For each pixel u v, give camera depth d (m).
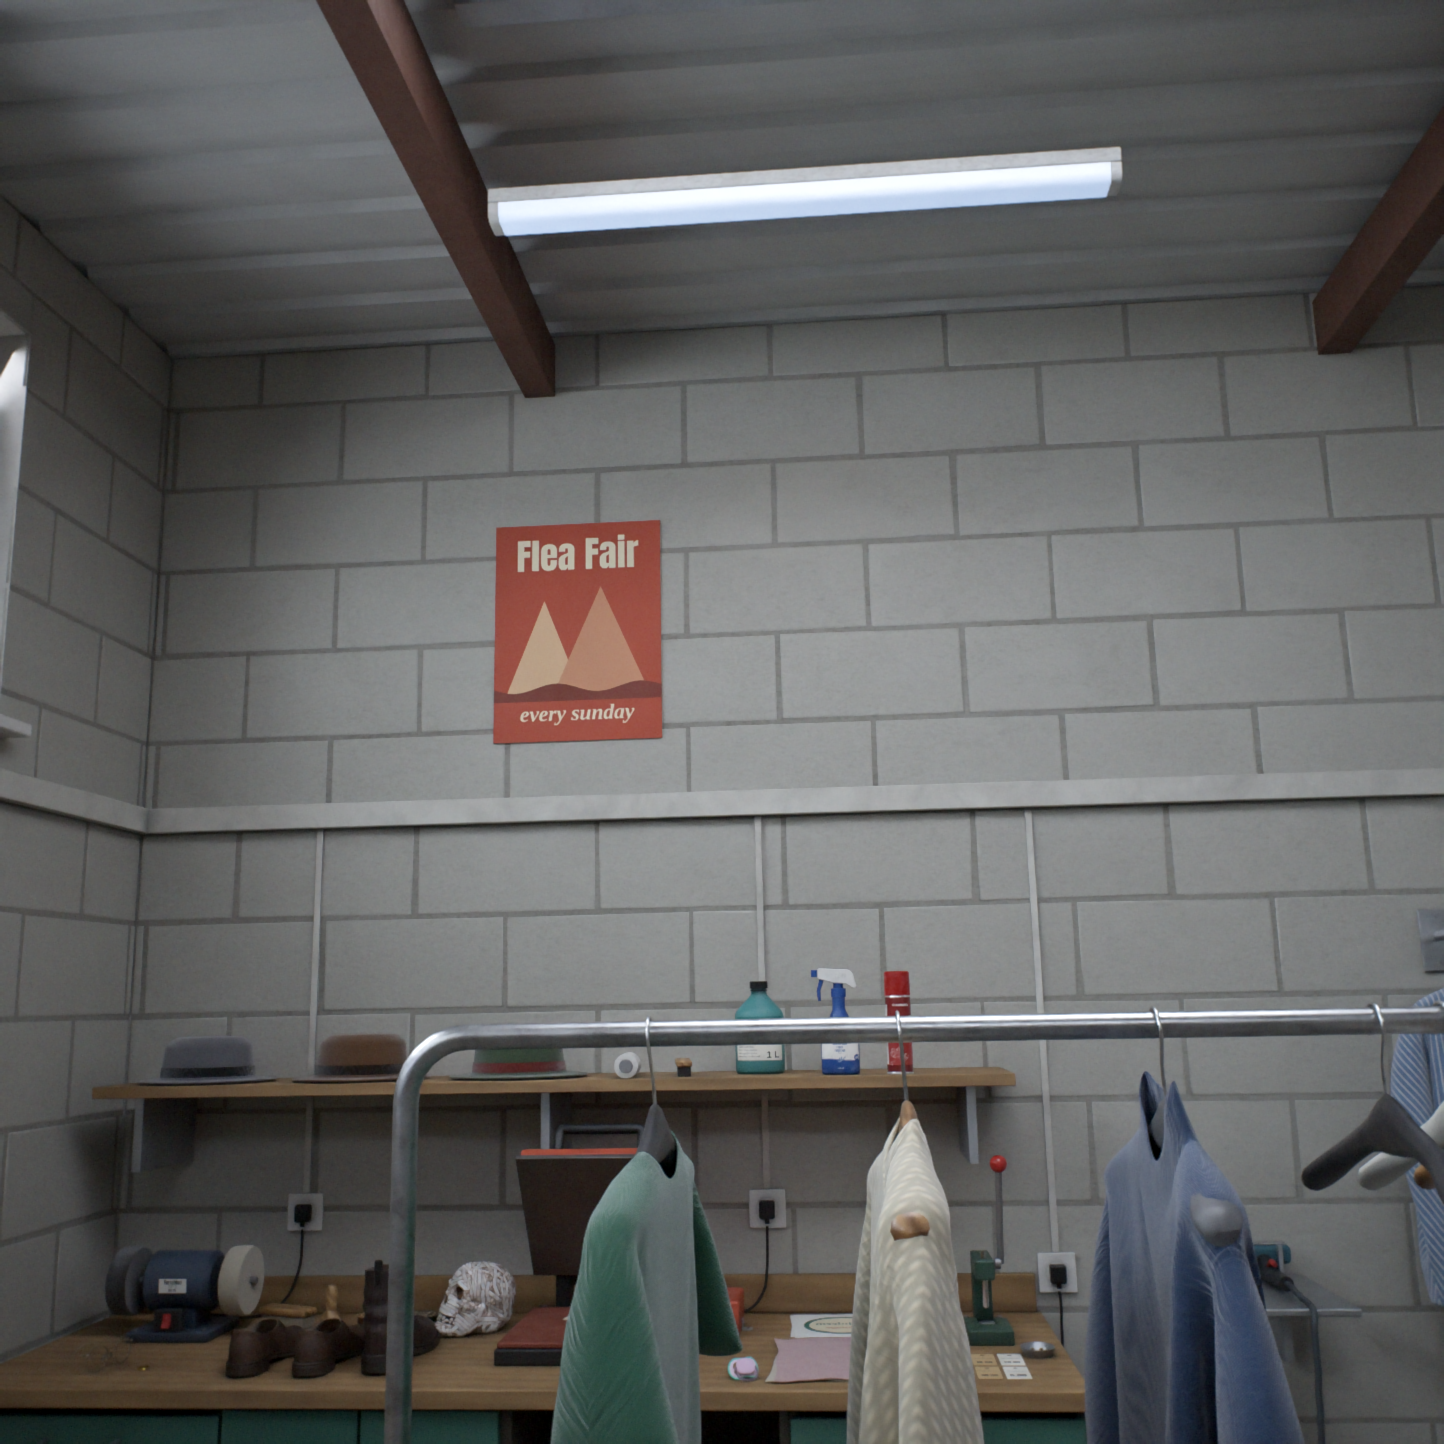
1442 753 3.241
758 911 3.295
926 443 3.497
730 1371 2.563
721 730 3.397
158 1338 2.934
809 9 2.461
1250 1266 1.099
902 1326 1.055
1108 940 3.222
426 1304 3.173
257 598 3.569
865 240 3.211
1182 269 3.366
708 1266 1.502
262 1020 3.353
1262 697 3.302
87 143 2.799
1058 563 3.407
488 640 3.492
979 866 3.280
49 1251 3.009
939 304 3.536
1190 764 3.286
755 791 3.329
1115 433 3.460
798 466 3.513
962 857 3.288
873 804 3.299
